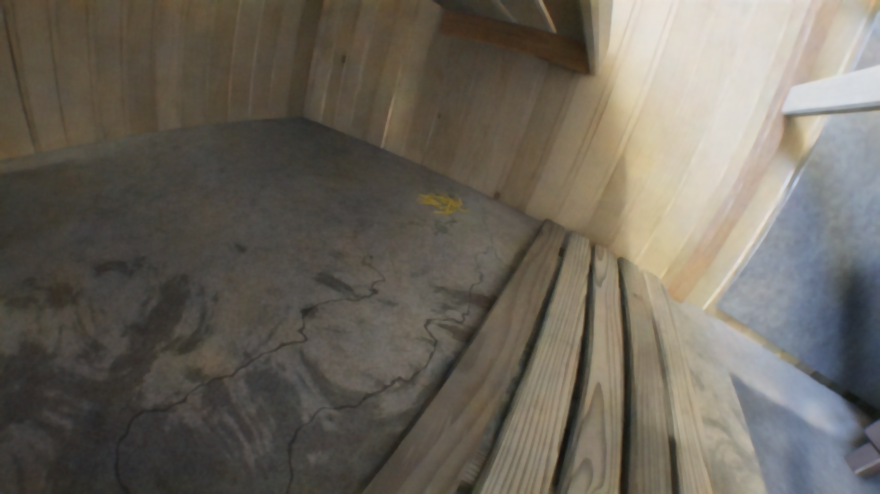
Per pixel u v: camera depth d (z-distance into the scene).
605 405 0.264
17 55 0.256
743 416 0.308
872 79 0.156
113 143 0.516
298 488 0.167
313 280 0.370
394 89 0.885
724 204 0.515
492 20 0.628
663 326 0.429
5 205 0.228
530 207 0.798
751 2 0.344
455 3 0.589
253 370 0.239
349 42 0.906
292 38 0.891
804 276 0.417
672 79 0.510
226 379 0.220
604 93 0.610
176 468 0.139
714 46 0.428
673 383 0.310
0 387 0.099
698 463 0.203
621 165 0.641
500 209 0.782
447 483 0.174
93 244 0.266
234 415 0.196
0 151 0.292
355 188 0.648
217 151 0.631
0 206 0.222
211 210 0.425
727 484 0.208
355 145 0.938
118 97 0.503
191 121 0.738
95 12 0.350
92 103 0.447
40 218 0.248
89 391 0.144
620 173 0.648
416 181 0.788
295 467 0.180
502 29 0.626
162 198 0.406
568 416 0.286
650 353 0.357
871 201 0.287
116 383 0.164
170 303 0.258
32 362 0.129
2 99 0.261
